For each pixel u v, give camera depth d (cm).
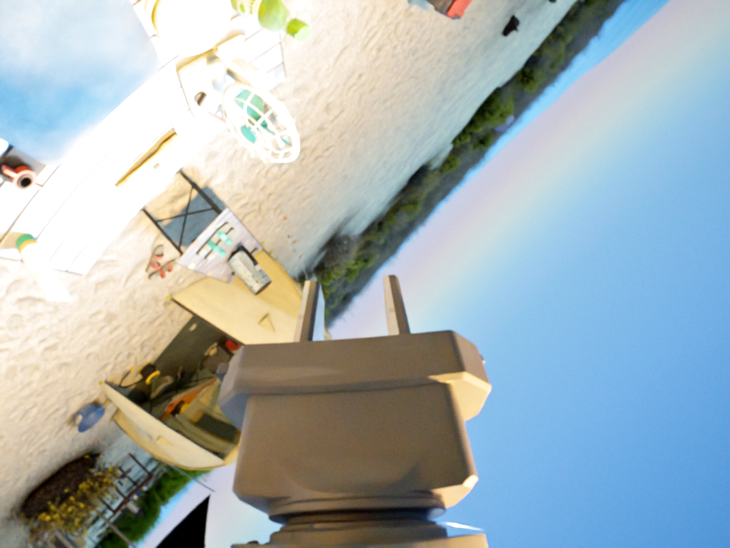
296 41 147.5
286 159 53.4
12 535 198.6
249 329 305.5
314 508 7.5
